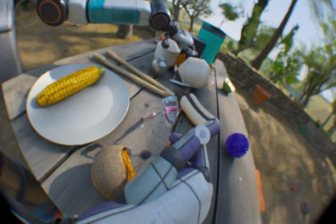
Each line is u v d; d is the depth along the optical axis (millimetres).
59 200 80
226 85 591
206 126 104
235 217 134
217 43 788
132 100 309
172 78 503
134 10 284
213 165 232
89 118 208
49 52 1267
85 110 217
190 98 347
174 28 375
